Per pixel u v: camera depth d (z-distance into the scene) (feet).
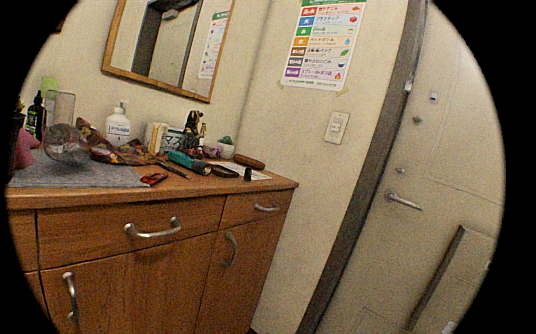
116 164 1.536
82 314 1.177
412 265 2.647
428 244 2.541
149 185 1.318
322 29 2.831
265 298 3.453
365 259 3.020
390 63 2.349
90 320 1.231
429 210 2.544
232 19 2.941
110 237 1.203
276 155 3.315
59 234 0.977
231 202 1.962
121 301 1.387
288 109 3.185
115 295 1.337
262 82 3.467
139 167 1.669
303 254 3.052
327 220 2.843
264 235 2.679
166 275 1.643
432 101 2.491
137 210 1.288
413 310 2.602
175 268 1.694
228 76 3.256
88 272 1.151
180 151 2.279
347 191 2.687
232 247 2.221
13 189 0.789
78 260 1.088
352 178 2.650
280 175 3.274
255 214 2.350
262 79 3.466
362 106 2.564
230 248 2.199
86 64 1.880
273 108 3.343
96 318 1.264
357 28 2.548
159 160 1.972
